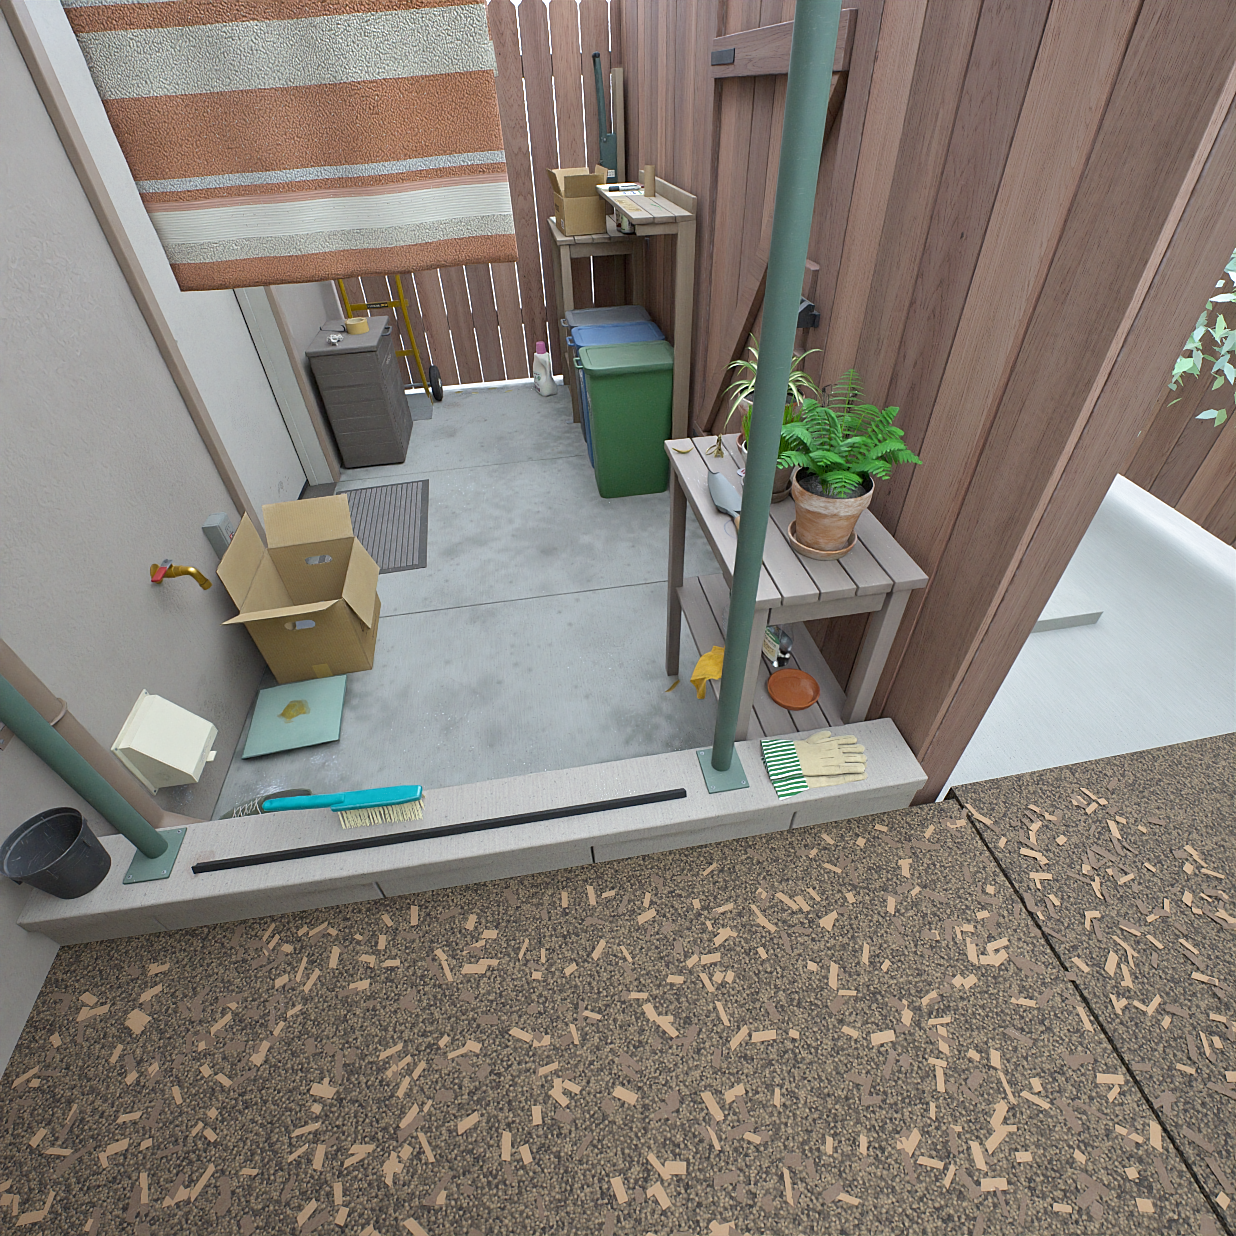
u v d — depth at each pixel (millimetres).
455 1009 1006
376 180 654
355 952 1077
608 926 1102
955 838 1205
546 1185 835
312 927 1112
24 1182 836
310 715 1813
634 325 2794
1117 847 1175
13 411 1141
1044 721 1857
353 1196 829
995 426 891
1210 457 2382
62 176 1333
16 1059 953
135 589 1443
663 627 2140
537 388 3749
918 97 941
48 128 1299
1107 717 1860
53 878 978
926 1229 785
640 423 2572
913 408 1079
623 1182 835
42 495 1192
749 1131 874
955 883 1137
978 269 876
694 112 1998
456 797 1173
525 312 3624
